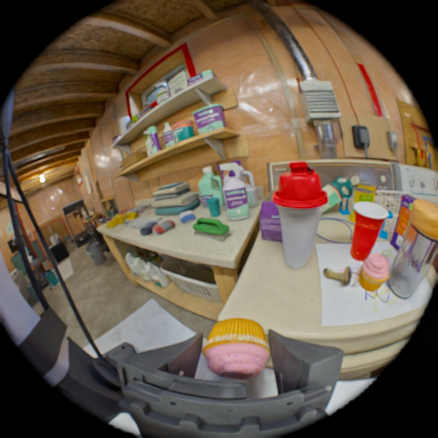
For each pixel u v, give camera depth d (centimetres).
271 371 8.5
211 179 87.6
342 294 13.5
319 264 21.6
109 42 32.6
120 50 50.2
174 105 75.7
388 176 25.7
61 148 149.4
